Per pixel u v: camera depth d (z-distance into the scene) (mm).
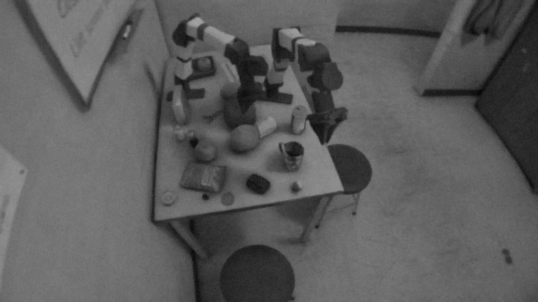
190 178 932
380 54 2752
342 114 638
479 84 2251
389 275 1441
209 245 1580
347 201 1724
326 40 1694
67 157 450
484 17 1364
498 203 1663
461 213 1637
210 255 1546
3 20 251
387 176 1825
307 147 1043
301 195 927
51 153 398
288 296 1001
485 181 1780
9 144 290
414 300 1344
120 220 657
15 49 292
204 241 1594
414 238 1560
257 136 985
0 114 271
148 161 975
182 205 913
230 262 1078
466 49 1820
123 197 701
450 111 2234
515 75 1651
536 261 1362
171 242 1106
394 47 2872
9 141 290
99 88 612
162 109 1188
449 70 2049
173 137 1087
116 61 732
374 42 2914
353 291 1405
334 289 1418
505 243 1477
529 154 1679
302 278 1461
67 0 415
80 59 494
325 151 1031
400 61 2689
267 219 1669
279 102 1182
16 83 303
